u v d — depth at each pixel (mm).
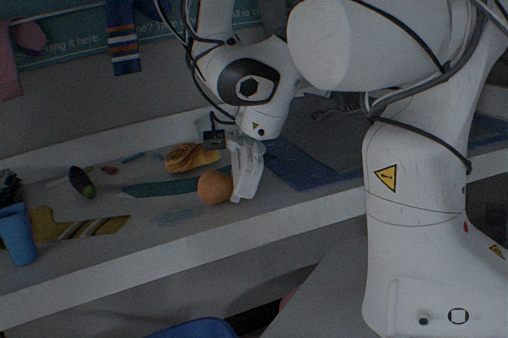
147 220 863
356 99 1540
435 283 518
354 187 975
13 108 1086
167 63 1323
